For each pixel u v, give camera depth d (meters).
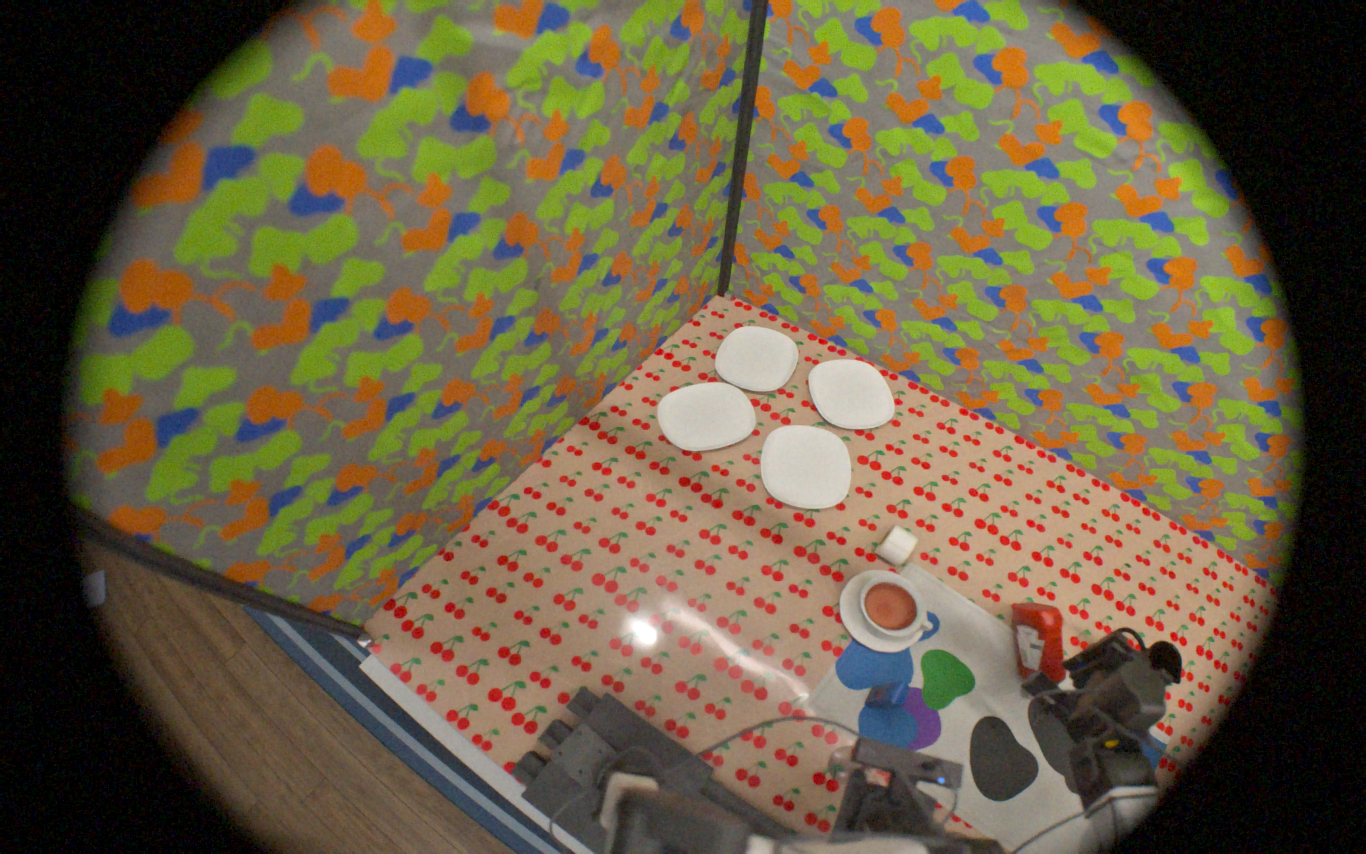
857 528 0.988
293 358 0.501
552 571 0.929
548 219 0.689
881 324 1.111
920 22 0.645
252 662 1.535
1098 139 0.626
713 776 0.763
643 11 0.589
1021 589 0.929
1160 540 0.984
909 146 0.797
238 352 0.448
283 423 0.532
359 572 0.780
